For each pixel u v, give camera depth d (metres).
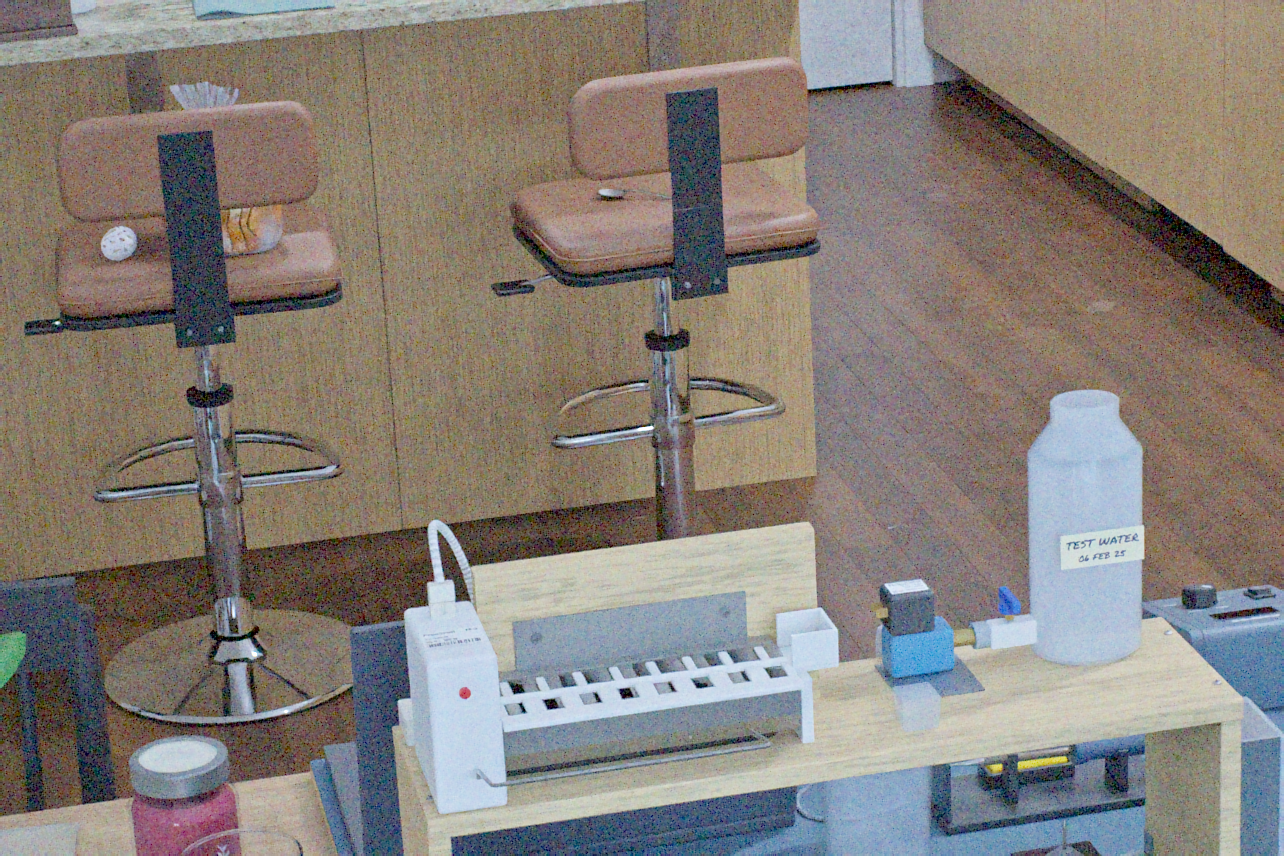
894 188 6.870
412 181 4.966
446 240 5.008
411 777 2.131
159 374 4.976
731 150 4.385
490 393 5.105
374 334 5.032
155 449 4.700
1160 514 5.034
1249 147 5.786
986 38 7.190
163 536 5.062
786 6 5.007
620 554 2.147
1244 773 2.228
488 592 2.133
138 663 4.645
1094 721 2.154
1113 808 2.431
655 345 4.614
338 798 2.500
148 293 4.277
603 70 4.976
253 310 4.308
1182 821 2.280
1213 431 5.370
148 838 2.337
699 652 2.167
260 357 5.003
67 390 4.952
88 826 2.533
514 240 5.032
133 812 2.347
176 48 4.820
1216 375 5.633
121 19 4.578
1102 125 6.523
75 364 4.942
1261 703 2.577
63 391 4.951
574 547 5.036
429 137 4.949
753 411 4.706
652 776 2.111
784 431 5.238
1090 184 6.817
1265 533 4.937
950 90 7.644
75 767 4.379
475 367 5.086
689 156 4.364
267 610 4.823
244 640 4.609
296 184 4.256
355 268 4.990
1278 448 5.279
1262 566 4.816
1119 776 2.438
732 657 2.157
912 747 2.131
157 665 4.623
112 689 4.582
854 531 5.036
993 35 7.139
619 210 4.525
